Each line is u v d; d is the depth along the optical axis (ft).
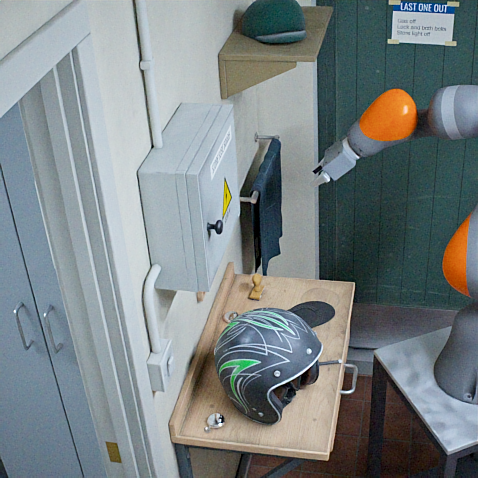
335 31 9.043
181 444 6.573
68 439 8.211
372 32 8.957
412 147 9.670
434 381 7.029
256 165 9.399
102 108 4.472
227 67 7.254
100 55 4.513
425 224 10.245
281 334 6.165
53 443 8.309
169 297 6.221
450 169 9.727
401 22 8.814
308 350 6.172
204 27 6.695
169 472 6.520
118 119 4.876
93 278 4.888
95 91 4.352
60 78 4.185
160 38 5.560
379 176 9.992
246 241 9.104
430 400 6.838
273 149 8.855
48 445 8.349
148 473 5.958
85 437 8.129
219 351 6.395
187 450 6.674
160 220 5.443
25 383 7.841
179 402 6.576
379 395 7.649
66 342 7.372
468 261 6.254
